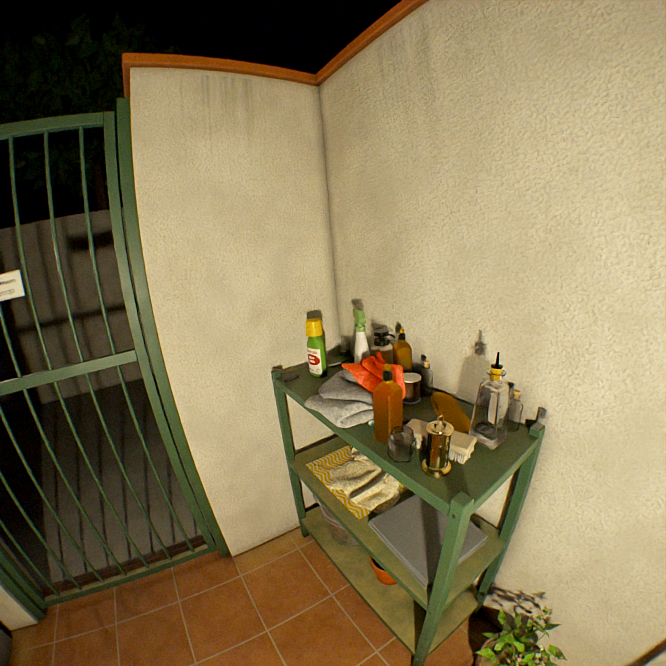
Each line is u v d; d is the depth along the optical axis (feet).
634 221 1.230
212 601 3.277
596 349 1.594
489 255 2.138
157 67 2.276
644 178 1.111
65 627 2.488
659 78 0.841
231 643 2.719
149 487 5.560
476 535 2.364
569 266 1.642
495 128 1.770
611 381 1.533
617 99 1.068
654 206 1.112
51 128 1.986
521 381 2.129
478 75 1.705
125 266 2.737
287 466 4.258
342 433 2.424
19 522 4.092
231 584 3.564
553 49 1.224
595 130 1.241
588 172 1.367
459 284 2.446
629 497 1.456
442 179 2.296
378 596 2.954
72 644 2.298
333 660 2.532
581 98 1.230
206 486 3.613
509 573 2.431
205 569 3.786
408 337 3.127
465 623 2.747
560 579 1.933
